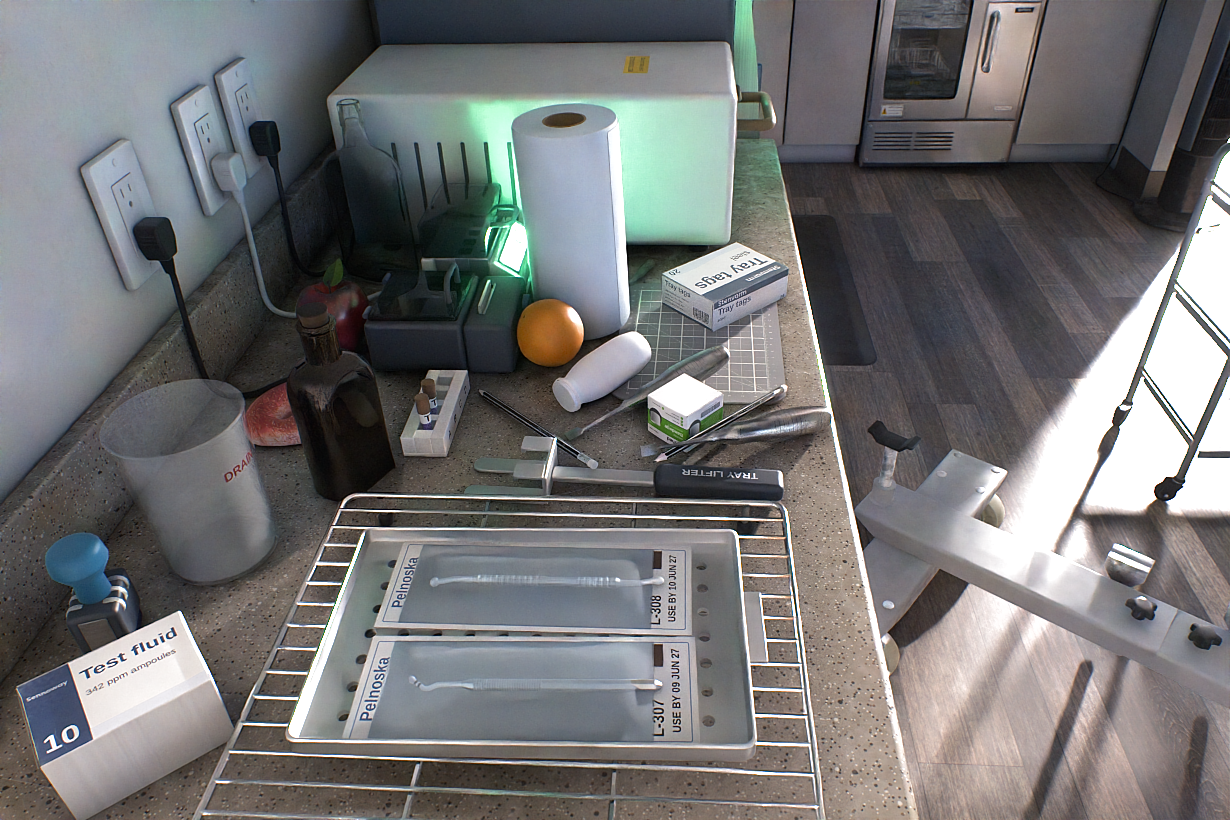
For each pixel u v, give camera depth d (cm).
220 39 97.0
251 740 60.0
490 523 76.3
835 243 318.9
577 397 86.7
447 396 87.7
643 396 87.6
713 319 98.7
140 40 82.8
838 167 378.0
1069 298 285.5
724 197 110.0
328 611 68.9
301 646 62.5
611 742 54.0
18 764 59.0
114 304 79.6
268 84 108.3
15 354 67.9
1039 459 222.4
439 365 93.6
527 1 120.3
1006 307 282.0
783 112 363.5
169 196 87.9
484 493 78.8
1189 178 316.8
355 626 63.3
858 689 62.1
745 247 107.4
